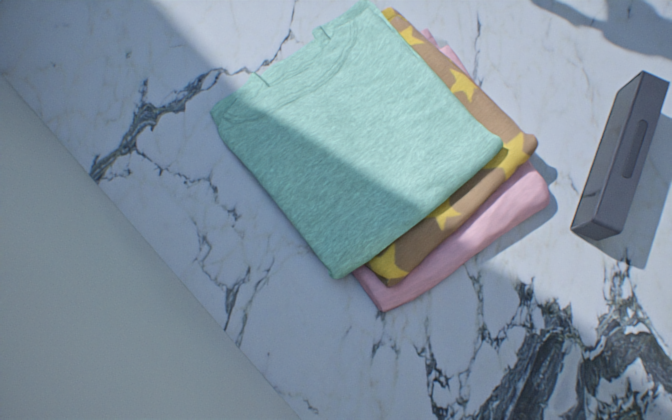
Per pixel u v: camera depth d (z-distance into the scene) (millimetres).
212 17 504
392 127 452
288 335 438
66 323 202
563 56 494
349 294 445
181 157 473
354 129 455
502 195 444
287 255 453
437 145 436
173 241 456
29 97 486
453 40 498
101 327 228
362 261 422
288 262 451
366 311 442
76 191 381
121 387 200
